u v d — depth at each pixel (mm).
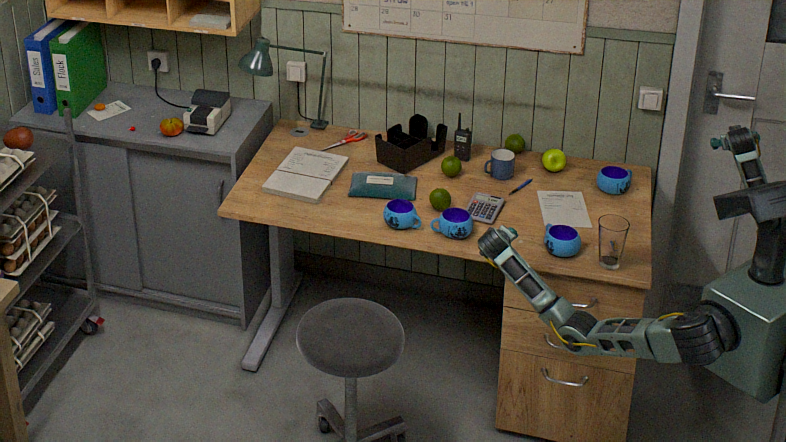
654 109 3373
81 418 3519
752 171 2834
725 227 3567
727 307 2330
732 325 2318
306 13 3737
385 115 3789
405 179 3432
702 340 2283
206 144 3647
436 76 3650
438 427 3398
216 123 3705
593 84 3452
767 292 2334
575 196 3338
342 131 3827
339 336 3023
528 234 3157
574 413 3209
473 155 3616
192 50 3982
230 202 3412
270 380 3644
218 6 3742
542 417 3259
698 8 3210
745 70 3326
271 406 3526
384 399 3529
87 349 3847
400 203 3277
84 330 3903
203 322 3957
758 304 2298
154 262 3975
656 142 3453
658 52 3328
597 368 3111
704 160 3497
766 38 3269
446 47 3591
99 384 3669
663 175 3474
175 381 3664
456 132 3550
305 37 3778
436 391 3552
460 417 3435
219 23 3590
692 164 3518
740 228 3561
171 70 4056
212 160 3630
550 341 3133
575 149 3570
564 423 3238
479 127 3669
